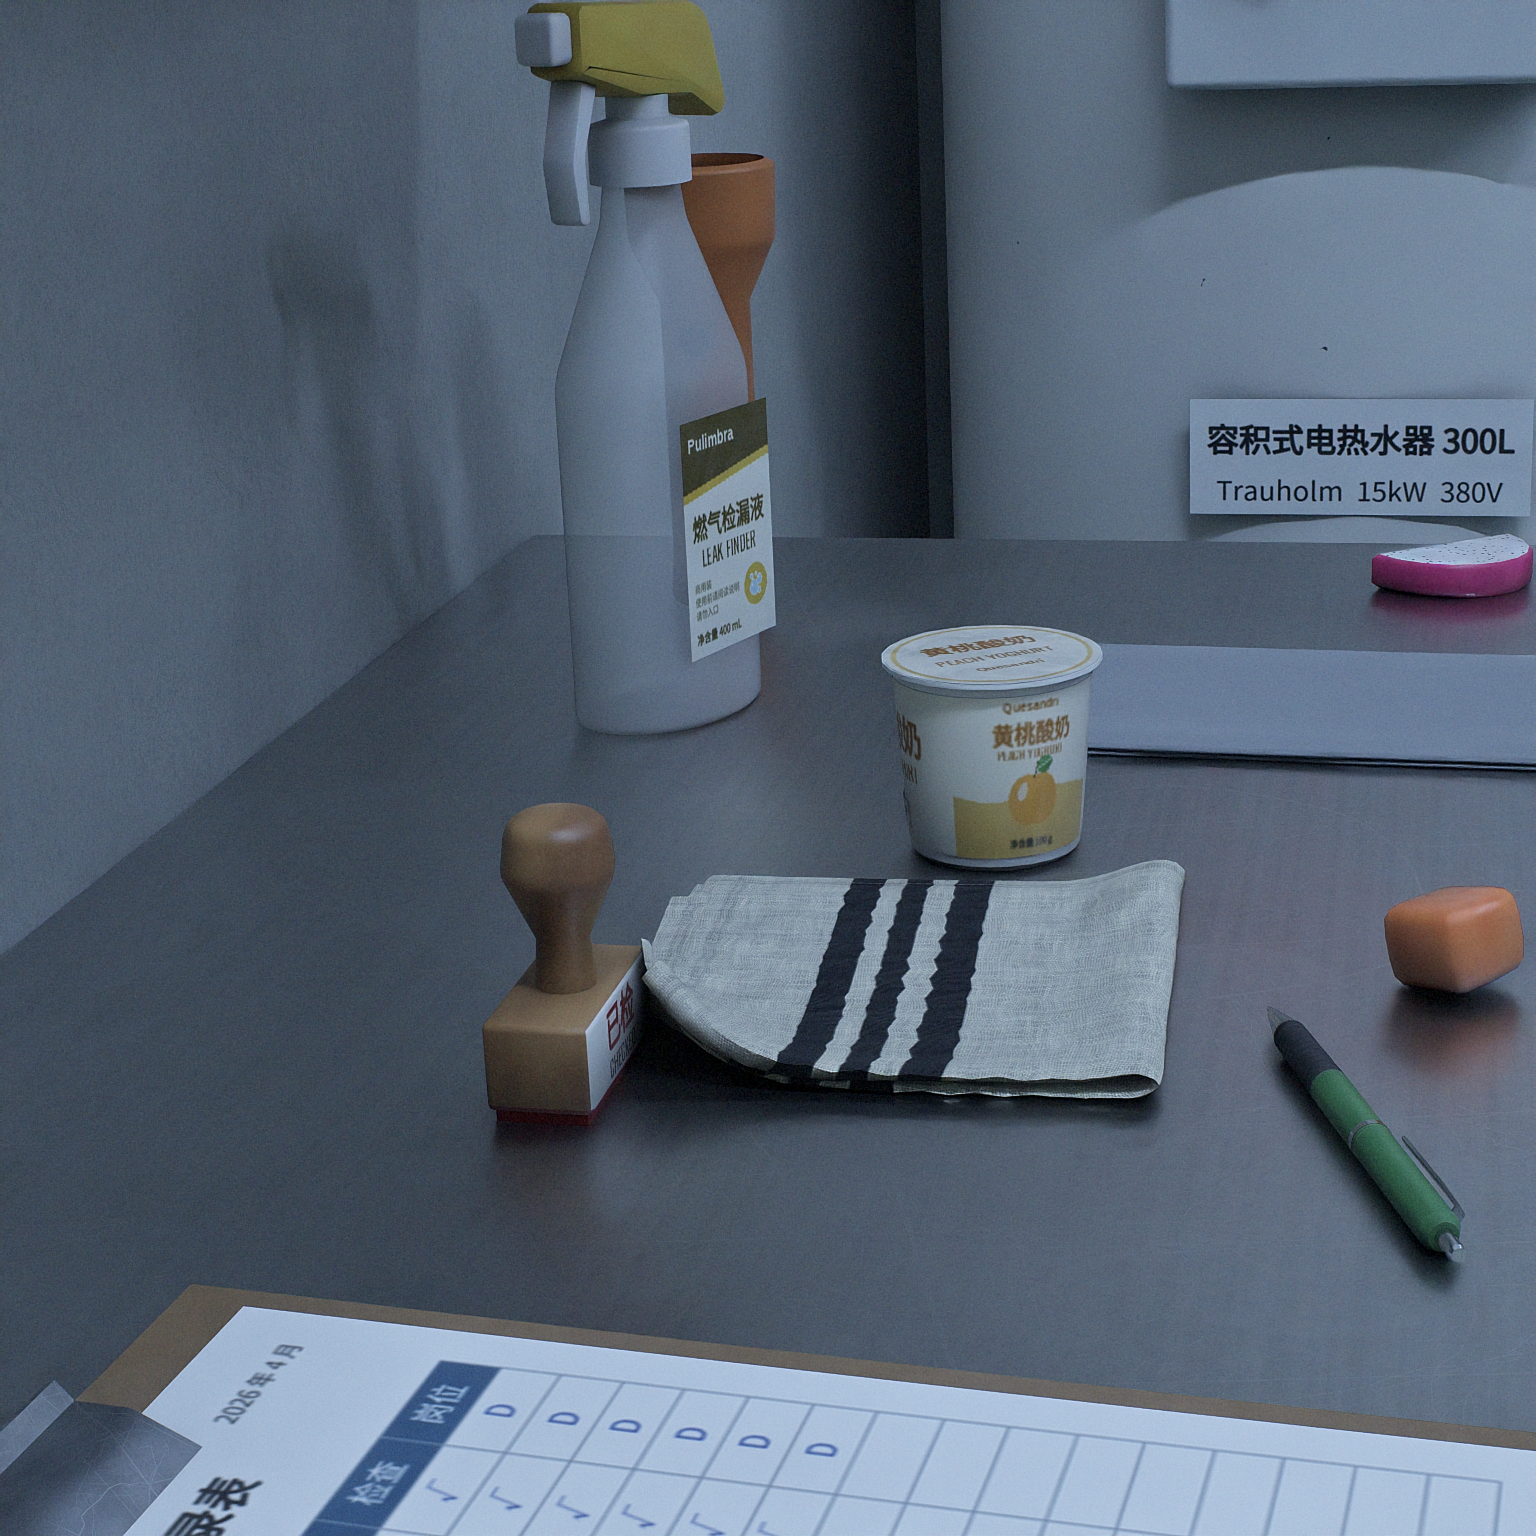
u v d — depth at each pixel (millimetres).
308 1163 702
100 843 919
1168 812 924
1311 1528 525
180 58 961
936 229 2343
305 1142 714
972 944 810
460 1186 687
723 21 1684
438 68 1209
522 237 1326
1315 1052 716
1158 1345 600
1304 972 791
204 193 983
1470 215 1656
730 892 859
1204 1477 543
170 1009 801
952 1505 538
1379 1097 711
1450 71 1580
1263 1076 726
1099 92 1720
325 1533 538
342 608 1119
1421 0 1571
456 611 1210
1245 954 805
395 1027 782
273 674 1054
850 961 802
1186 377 1734
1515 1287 616
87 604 906
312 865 912
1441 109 1639
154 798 958
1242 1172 675
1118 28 1700
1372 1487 537
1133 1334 605
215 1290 635
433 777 993
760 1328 615
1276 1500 535
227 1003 804
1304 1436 556
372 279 1141
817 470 1974
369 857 916
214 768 1005
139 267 935
